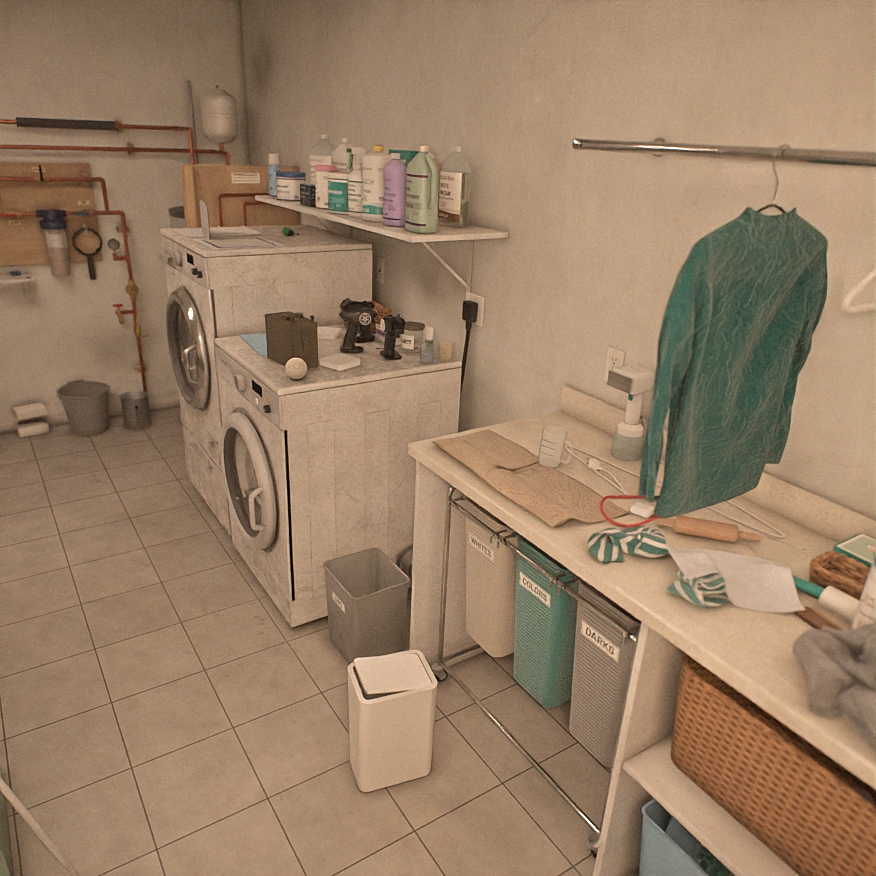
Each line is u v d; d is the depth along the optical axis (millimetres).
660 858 1693
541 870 1867
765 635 1356
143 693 2383
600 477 1960
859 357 1582
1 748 2153
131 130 4077
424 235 2338
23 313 4109
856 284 1559
